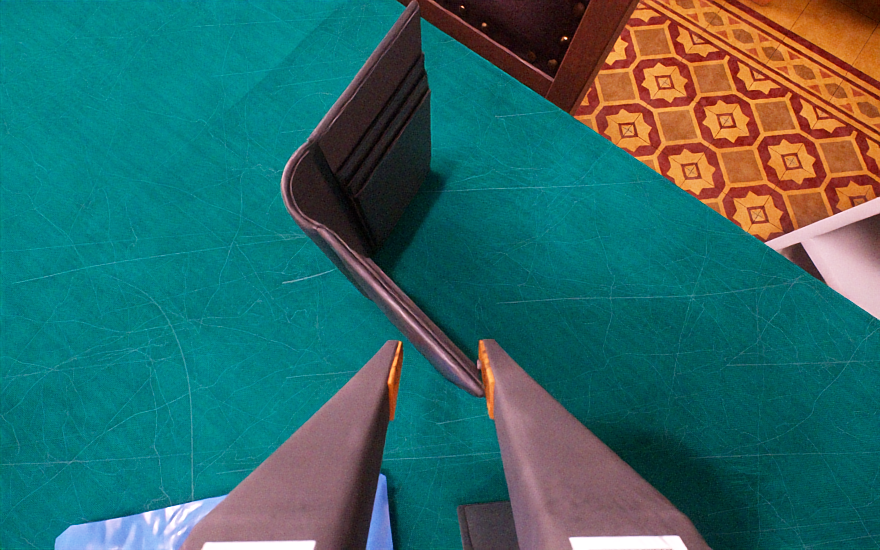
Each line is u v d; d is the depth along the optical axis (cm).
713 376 20.9
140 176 23.2
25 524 18.7
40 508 18.9
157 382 20.4
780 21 120.7
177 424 19.9
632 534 5.5
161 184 23.1
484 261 22.3
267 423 20.0
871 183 107.3
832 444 20.1
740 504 19.4
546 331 21.3
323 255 22.2
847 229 72.2
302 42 25.8
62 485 19.1
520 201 23.2
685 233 22.8
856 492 19.6
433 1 49.1
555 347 21.1
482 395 10.0
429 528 18.9
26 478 19.2
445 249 22.4
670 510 5.9
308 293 21.7
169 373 20.5
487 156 23.9
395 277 22.0
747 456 19.9
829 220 67.6
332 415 8.5
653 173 23.6
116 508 18.9
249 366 20.6
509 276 22.1
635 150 108.7
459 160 23.8
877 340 21.4
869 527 19.2
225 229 22.5
